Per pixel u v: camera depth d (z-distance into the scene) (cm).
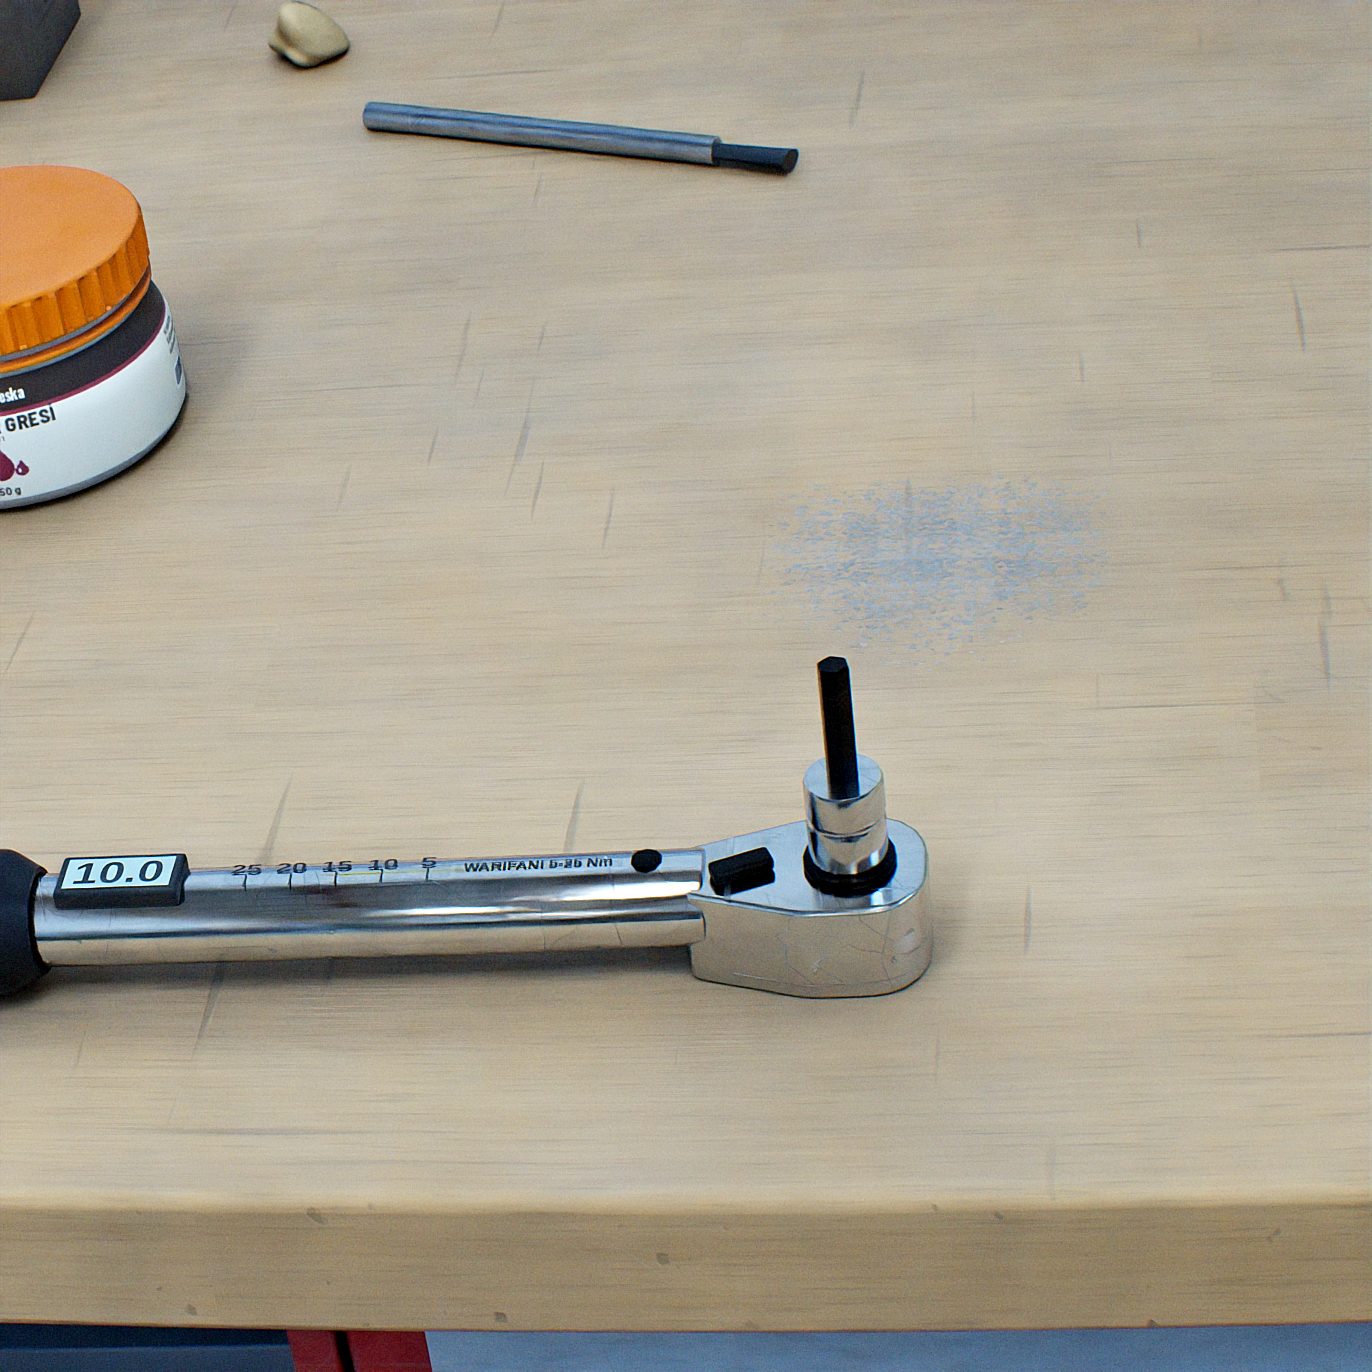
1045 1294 65.6
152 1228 69.7
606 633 83.3
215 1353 159.5
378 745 81.2
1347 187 95.4
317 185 107.3
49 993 75.5
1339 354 87.8
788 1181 66.0
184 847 79.2
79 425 92.2
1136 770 74.7
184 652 86.1
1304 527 81.4
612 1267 67.6
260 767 81.3
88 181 95.6
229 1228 69.2
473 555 87.4
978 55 106.9
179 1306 70.9
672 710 80.1
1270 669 76.8
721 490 87.8
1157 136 100.0
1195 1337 67.6
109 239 92.2
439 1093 70.3
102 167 111.4
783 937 69.8
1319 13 105.4
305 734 82.1
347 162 108.3
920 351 91.9
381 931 72.2
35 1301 71.7
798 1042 69.4
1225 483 83.7
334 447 93.3
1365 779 72.8
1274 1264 64.0
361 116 111.1
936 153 101.6
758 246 98.6
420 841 77.7
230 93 114.5
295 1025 73.0
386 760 80.6
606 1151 67.8
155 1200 69.3
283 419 95.1
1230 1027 67.1
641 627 83.2
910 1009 69.6
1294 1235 63.4
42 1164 70.7
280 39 115.1
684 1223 66.5
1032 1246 65.0
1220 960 68.8
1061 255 94.9
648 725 79.8
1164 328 90.5
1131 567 81.4
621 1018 71.2
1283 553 80.6
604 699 81.0
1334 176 96.0
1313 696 75.7
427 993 73.1
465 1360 72.3
